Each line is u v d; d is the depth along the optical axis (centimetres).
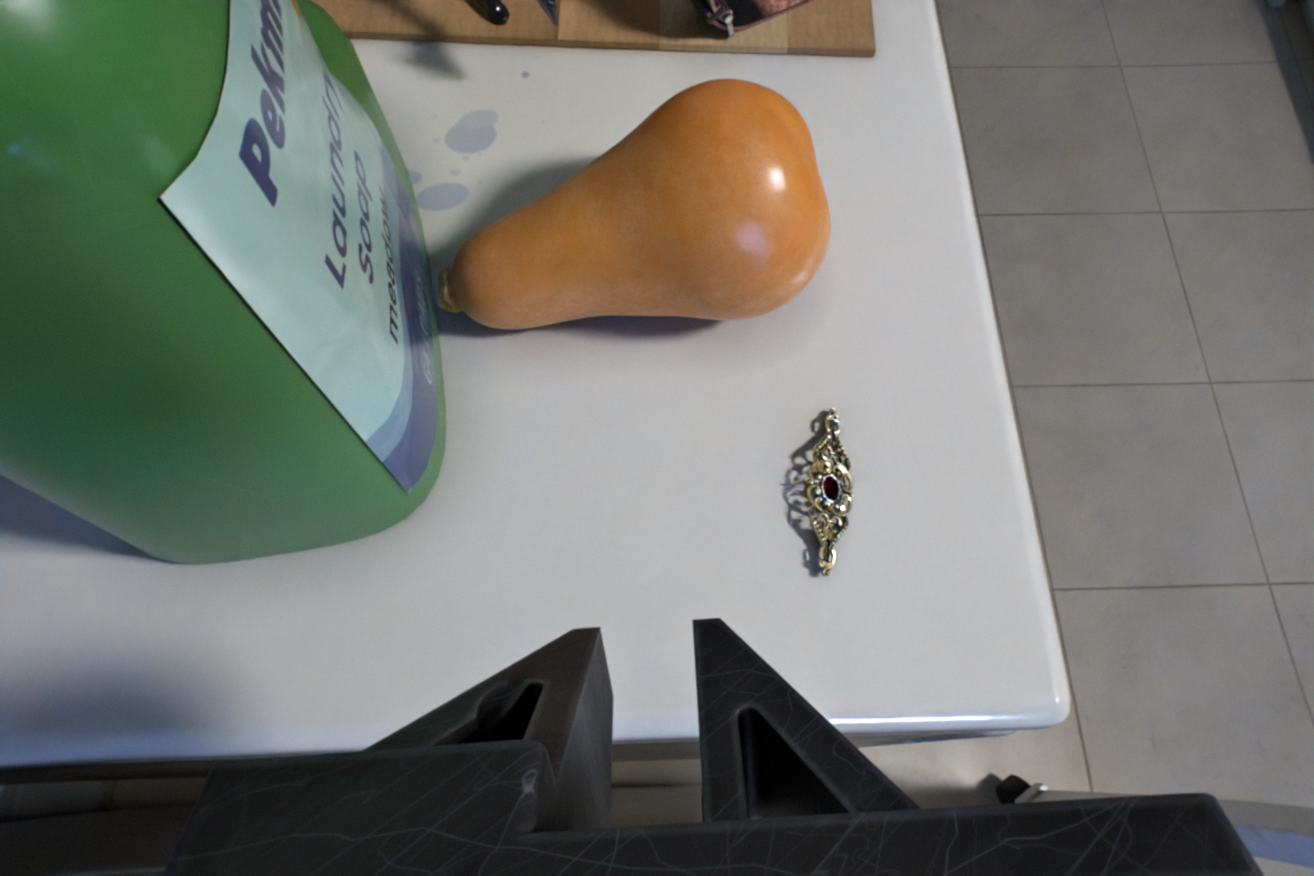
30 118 10.4
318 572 25.1
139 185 11.9
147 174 11.9
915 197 30.4
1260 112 149.1
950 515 26.2
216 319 14.7
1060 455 125.5
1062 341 132.3
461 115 31.2
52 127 10.6
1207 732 112.2
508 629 24.7
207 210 13.1
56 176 11.1
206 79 12.5
